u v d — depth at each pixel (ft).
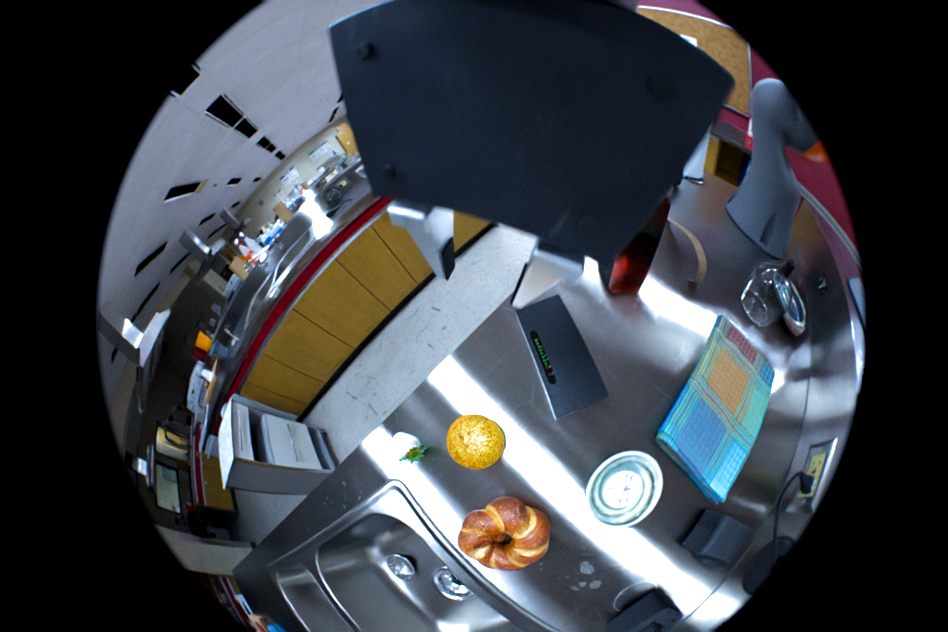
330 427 4.621
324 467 3.669
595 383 0.766
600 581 0.364
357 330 4.948
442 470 0.838
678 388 0.677
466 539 0.564
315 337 4.179
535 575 0.473
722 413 0.498
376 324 5.271
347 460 0.974
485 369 1.026
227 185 6.167
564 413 0.751
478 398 0.966
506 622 0.515
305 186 9.285
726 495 0.298
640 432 0.666
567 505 0.621
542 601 0.376
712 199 1.041
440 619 0.599
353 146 20.314
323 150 18.948
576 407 0.748
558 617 0.290
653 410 0.685
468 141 0.169
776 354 0.430
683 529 0.349
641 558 0.361
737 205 0.782
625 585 0.301
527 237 5.686
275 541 0.668
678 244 0.989
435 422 0.965
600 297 1.015
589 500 0.558
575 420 0.789
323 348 4.465
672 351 0.760
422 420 0.987
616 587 0.312
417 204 0.301
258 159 7.995
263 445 2.547
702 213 1.020
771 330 0.494
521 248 5.539
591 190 0.170
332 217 3.512
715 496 0.333
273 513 3.445
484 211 0.250
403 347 5.127
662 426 0.601
